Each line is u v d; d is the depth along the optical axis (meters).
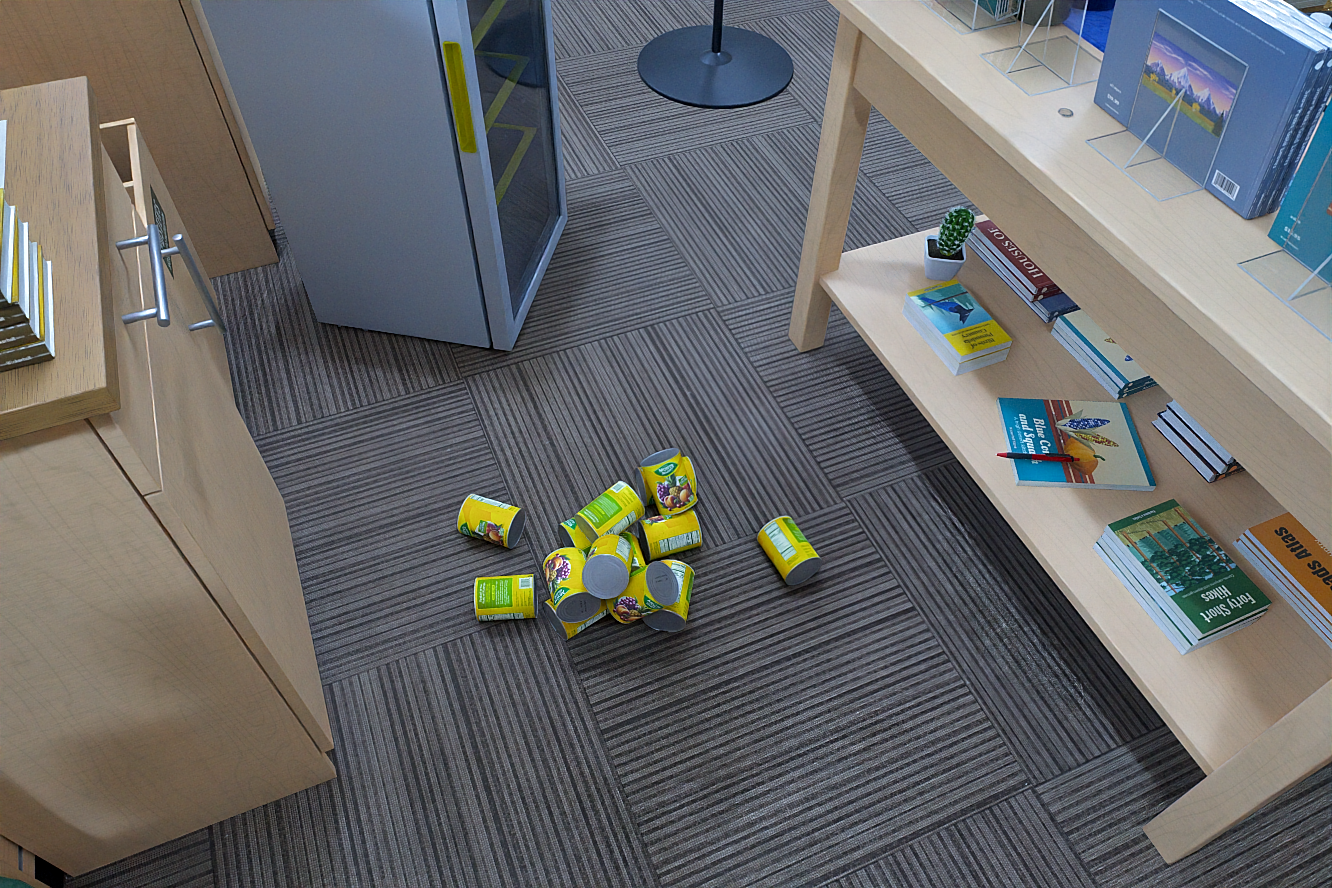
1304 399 0.933
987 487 1.584
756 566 1.731
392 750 1.498
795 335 2.082
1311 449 0.992
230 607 1.072
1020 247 1.323
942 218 2.410
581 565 1.560
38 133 1.006
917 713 1.555
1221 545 1.514
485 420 1.944
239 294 2.174
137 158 1.666
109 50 1.780
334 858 1.393
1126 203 1.132
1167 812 1.372
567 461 1.880
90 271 0.867
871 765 1.498
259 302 2.158
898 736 1.529
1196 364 1.098
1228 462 1.551
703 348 2.092
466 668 1.590
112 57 1.790
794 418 1.965
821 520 1.800
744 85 2.768
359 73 1.590
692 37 2.943
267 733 1.295
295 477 1.841
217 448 1.238
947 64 1.334
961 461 1.635
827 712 1.553
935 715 1.554
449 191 1.746
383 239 1.870
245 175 2.062
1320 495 0.998
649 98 2.748
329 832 1.416
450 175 1.718
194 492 1.034
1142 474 1.585
